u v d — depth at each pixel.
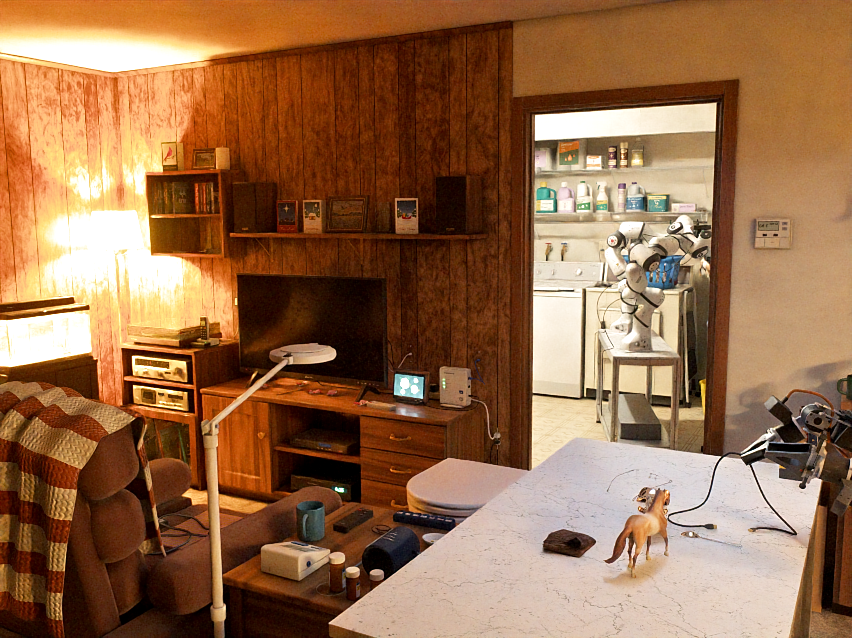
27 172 4.611
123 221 4.820
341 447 4.063
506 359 4.024
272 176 4.589
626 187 7.006
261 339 4.428
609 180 7.070
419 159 4.123
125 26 3.820
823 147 3.243
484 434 4.135
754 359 3.467
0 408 2.033
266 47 4.340
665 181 6.842
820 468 1.582
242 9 3.523
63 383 4.482
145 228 5.125
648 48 3.522
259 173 4.631
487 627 1.560
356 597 1.945
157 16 3.633
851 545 2.949
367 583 2.036
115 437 1.973
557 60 3.722
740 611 1.612
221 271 4.861
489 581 1.753
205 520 2.782
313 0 3.385
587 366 6.587
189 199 4.842
